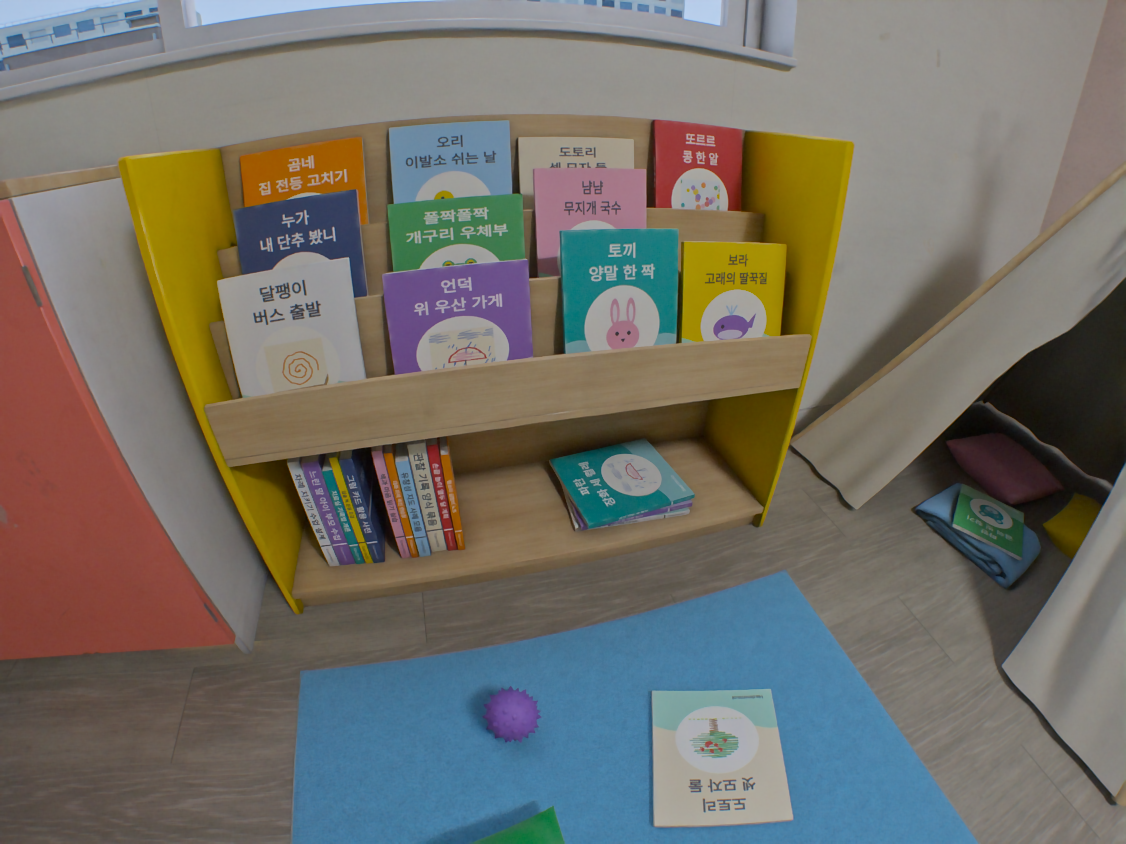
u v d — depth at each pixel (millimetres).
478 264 670
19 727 512
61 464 435
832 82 840
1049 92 965
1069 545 887
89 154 546
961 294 1297
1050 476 1073
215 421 578
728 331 824
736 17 831
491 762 615
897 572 918
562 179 726
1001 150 1038
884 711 653
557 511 1000
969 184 1075
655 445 1201
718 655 776
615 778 599
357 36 602
